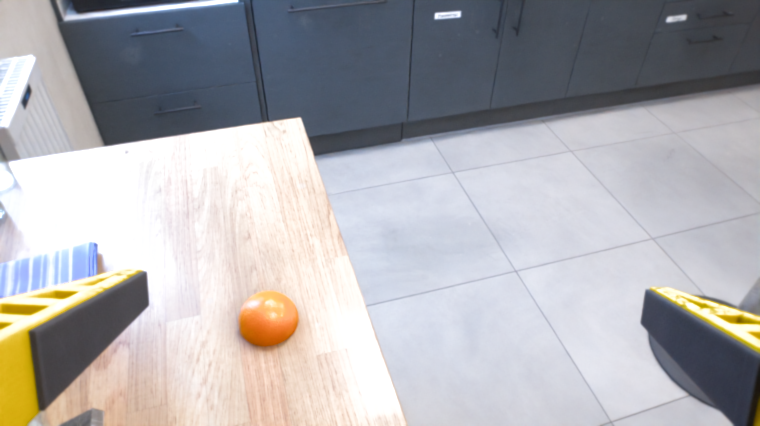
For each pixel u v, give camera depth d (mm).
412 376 1613
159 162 885
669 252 2016
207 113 2040
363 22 2004
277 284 698
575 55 2403
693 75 2711
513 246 2026
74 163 880
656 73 2625
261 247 746
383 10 1996
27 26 1415
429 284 1881
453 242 2036
